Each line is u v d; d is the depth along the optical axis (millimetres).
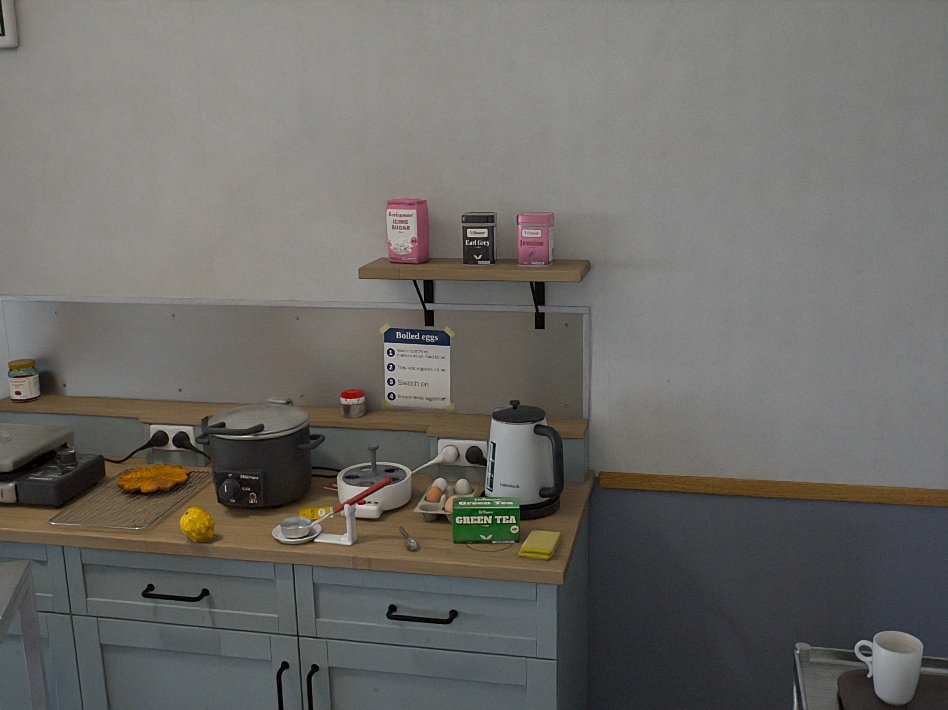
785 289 2331
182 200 2590
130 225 2636
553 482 2273
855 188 2250
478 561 2021
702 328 2390
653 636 2595
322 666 2154
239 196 2555
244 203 2557
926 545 2397
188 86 2517
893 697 1560
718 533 2497
